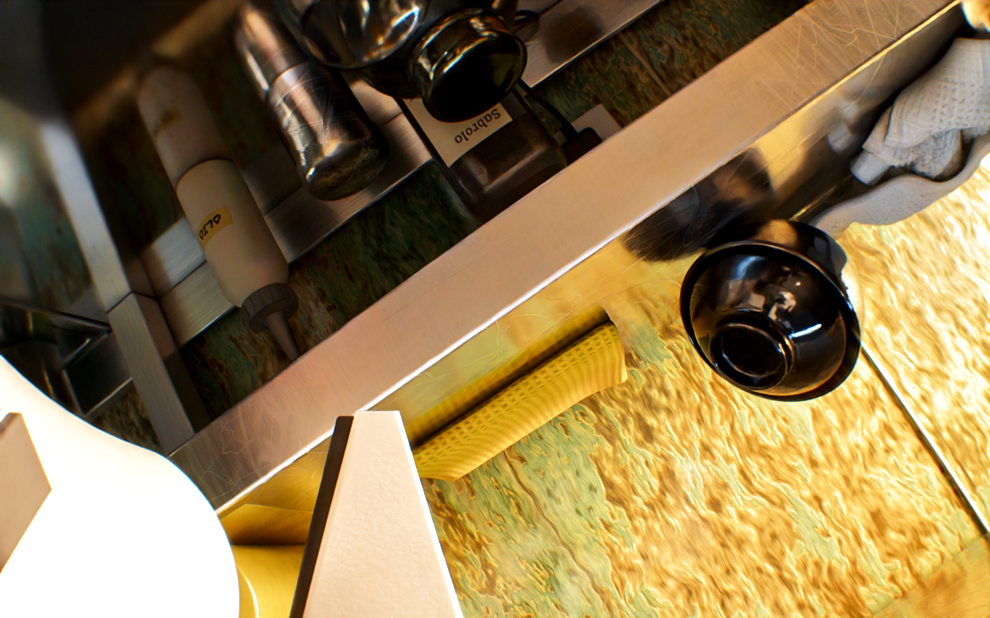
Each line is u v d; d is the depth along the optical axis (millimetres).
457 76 430
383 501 60
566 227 315
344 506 59
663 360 614
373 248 692
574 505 609
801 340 379
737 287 390
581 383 513
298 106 545
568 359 431
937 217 582
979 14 332
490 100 473
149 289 694
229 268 557
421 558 53
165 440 640
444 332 319
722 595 569
